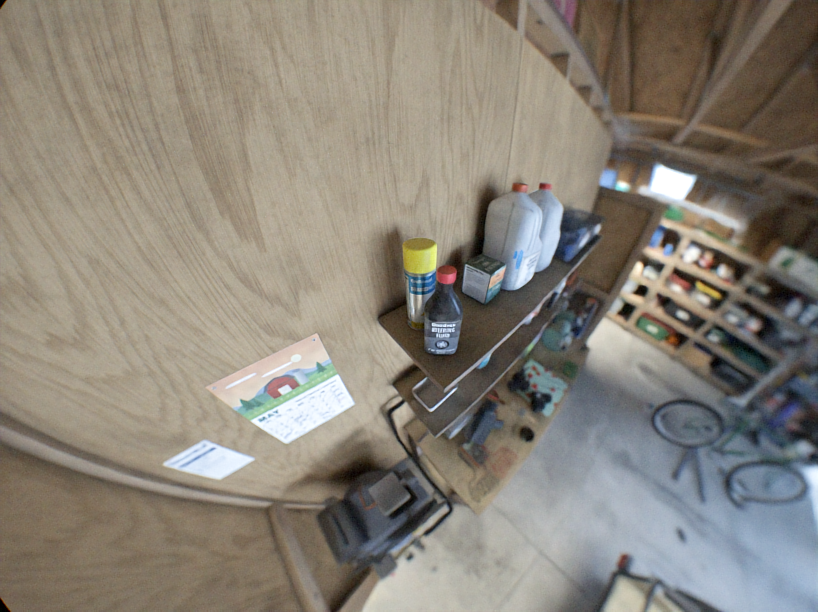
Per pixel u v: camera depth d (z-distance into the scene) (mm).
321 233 319
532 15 301
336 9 144
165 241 171
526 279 590
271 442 469
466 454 913
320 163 260
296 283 333
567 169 815
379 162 315
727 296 1567
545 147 603
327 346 449
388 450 1158
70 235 88
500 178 537
